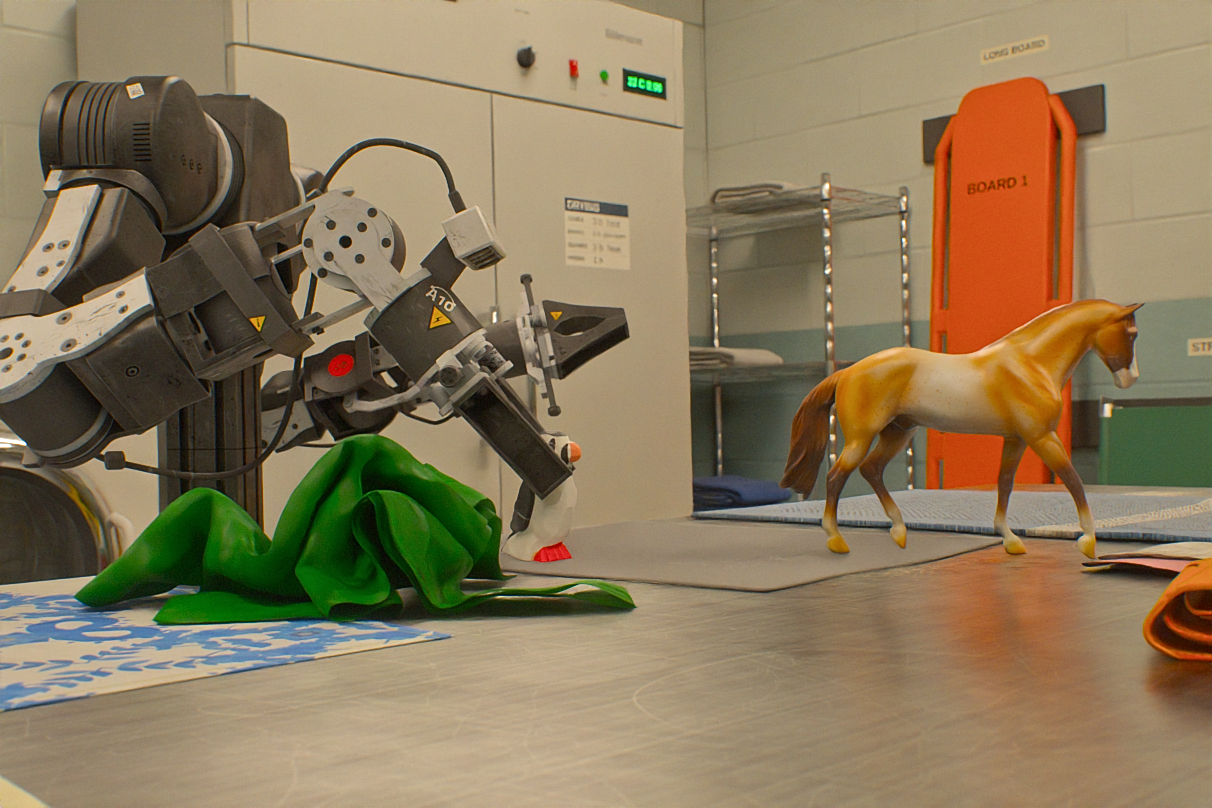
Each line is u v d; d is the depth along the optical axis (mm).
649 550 886
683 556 844
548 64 2928
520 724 398
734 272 4299
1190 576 489
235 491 1083
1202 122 3211
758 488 3947
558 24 2951
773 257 4178
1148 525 947
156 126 911
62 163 925
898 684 442
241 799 326
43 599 709
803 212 4090
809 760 349
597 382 3006
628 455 3068
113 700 447
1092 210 3415
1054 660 477
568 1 2973
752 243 4240
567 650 521
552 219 2925
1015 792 316
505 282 2828
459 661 504
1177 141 3255
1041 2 3513
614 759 355
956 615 585
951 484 3535
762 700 423
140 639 568
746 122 4253
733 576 731
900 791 319
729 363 3918
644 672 473
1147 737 365
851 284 3963
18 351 800
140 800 327
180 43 2555
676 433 3181
